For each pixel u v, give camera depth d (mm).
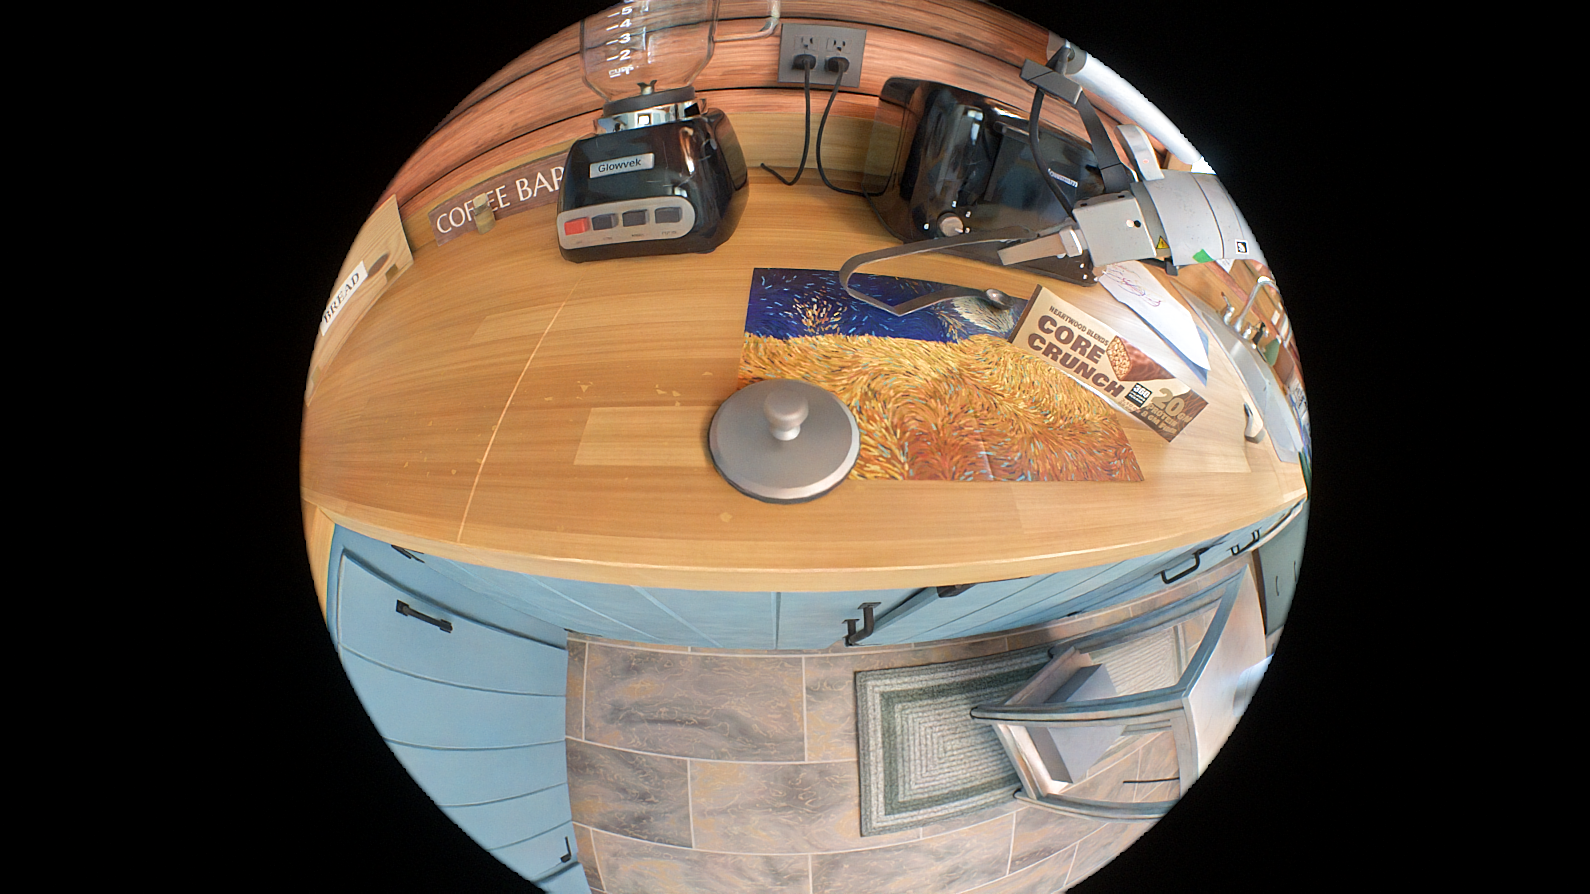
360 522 155
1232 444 268
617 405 223
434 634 359
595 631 707
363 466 177
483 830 223
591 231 272
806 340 260
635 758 766
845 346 260
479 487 185
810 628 529
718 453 197
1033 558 189
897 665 965
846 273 238
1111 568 374
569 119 384
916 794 755
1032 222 299
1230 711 205
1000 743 828
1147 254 161
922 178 283
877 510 198
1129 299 392
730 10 242
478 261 343
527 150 394
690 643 772
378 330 281
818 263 322
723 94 404
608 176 241
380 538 182
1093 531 198
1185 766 204
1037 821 660
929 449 219
